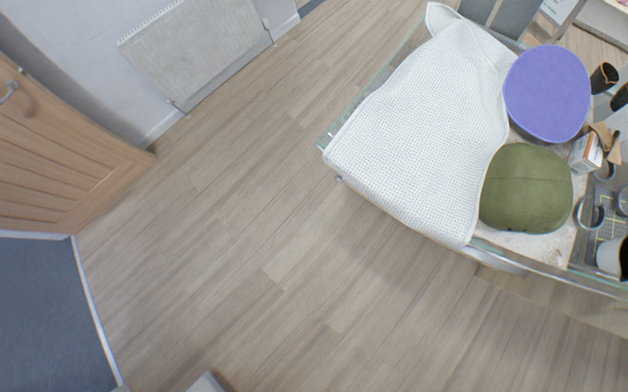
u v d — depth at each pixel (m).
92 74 0.654
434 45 0.557
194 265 0.561
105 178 0.613
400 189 0.356
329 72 1.610
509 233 0.277
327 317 0.498
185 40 1.052
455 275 0.662
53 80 0.467
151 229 0.621
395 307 0.552
